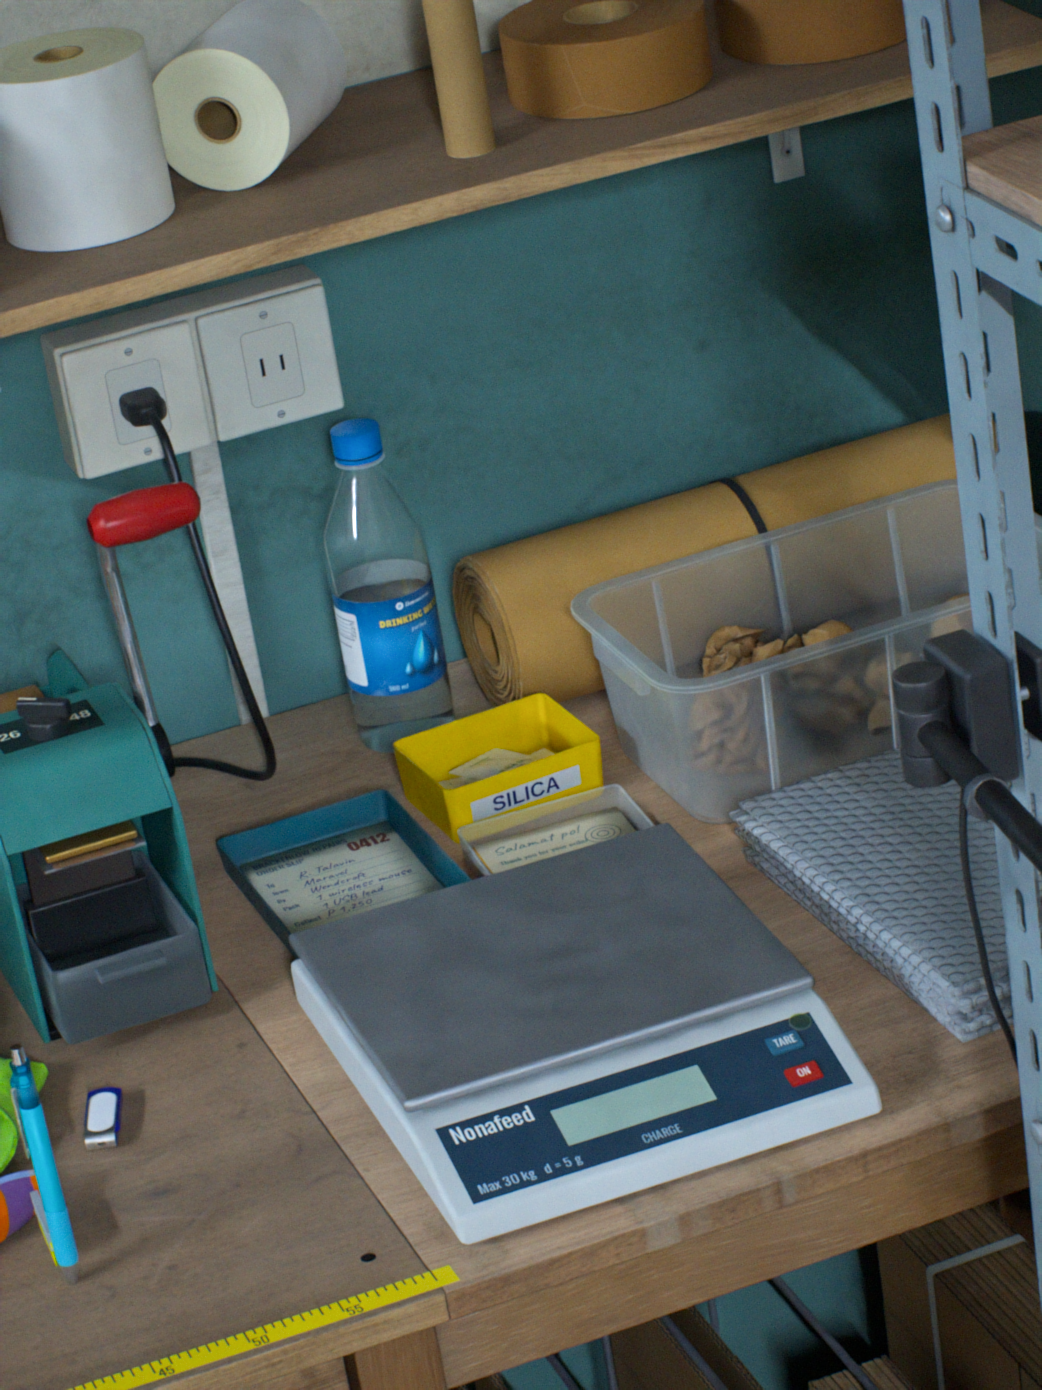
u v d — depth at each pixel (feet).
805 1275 9.749
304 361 8.248
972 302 5.564
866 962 7.330
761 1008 6.983
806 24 7.869
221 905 7.894
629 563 8.335
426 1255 6.671
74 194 7.480
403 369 8.498
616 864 7.451
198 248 7.434
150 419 8.042
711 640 8.227
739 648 8.140
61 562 8.376
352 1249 6.720
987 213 5.432
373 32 8.201
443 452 8.601
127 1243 6.834
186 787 8.386
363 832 8.056
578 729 8.111
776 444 8.885
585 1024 6.945
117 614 7.531
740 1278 6.936
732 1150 6.760
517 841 7.870
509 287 8.518
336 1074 7.247
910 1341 8.995
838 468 8.519
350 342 8.432
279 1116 7.143
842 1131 6.828
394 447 8.556
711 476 8.856
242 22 7.728
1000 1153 7.042
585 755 8.013
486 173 7.581
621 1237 6.649
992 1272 8.703
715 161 8.583
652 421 8.754
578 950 7.182
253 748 8.507
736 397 8.807
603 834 7.844
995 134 5.554
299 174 7.743
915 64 5.510
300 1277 6.665
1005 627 5.782
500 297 8.518
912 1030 7.091
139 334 8.105
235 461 8.436
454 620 8.756
